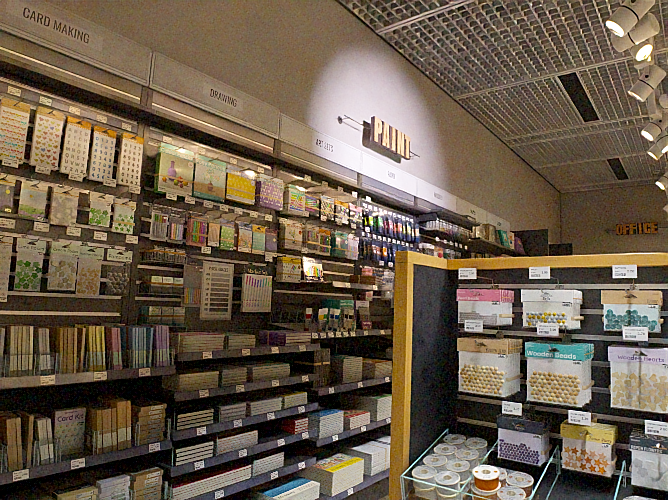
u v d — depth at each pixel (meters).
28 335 1.476
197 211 2.483
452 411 1.599
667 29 3.796
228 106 2.657
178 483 1.927
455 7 3.646
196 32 2.600
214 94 2.581
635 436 1.180
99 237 1.929
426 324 1.508
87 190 2.028
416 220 4.370
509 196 6.800
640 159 7.074
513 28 3.945
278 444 2.297
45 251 1.882
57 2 2.007
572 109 5.474
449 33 4.035
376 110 4.049
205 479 1.995
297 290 3.068
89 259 1.963
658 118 3.452
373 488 2.814
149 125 2.273
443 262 1.620
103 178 2.029
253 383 2.196
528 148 6.891
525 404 1.459
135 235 2.195
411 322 1.428
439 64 4.611
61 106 1.946
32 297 1.835
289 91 3.189
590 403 1.347
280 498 2.215
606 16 3.646
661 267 1.277
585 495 1.243
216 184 2.463
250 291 2.656
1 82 1.768
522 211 7.278
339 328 3.040
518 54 4.327
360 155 3.685
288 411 2.367
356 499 2.675
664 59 4.210
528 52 4.270
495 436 1.504
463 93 5.191
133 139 2.122
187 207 2.435
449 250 4.703
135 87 2.225
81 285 1.929
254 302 2.676
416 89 4.653
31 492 1.564
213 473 2.064
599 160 7.259
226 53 2.766
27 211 1.776
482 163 5.994
